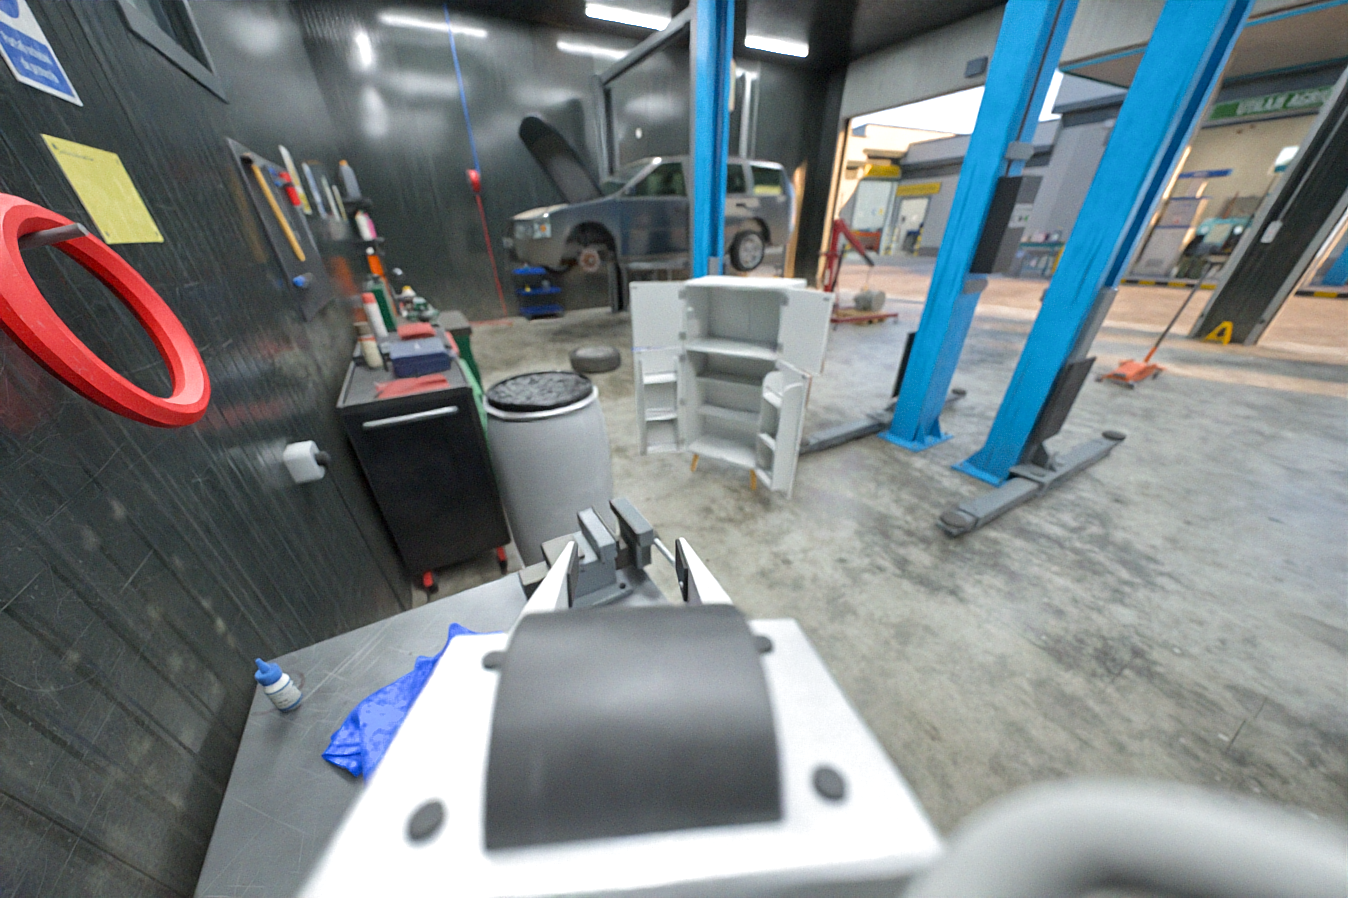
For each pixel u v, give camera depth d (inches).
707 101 164.72
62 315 20.44
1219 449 120.70
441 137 260.03
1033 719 57.39
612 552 28.51
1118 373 166.55
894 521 95.60
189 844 18.75
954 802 49.47
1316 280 392.74
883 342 234.02
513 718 2.64
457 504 73.65
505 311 307.09
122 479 21.07
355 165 247.19
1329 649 65.40
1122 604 73.85
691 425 114.23
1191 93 73.18
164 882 17.14
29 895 12.93
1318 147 184.74
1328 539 87.00
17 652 14.50
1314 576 78.39
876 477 112.05
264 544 32.57
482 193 281.88
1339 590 75.39
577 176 220.43
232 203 47.56
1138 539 88.39
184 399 21.59
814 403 158.42
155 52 39.46
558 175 237.87
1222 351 203.81
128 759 17.19
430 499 70.96
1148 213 81.73
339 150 238.58
